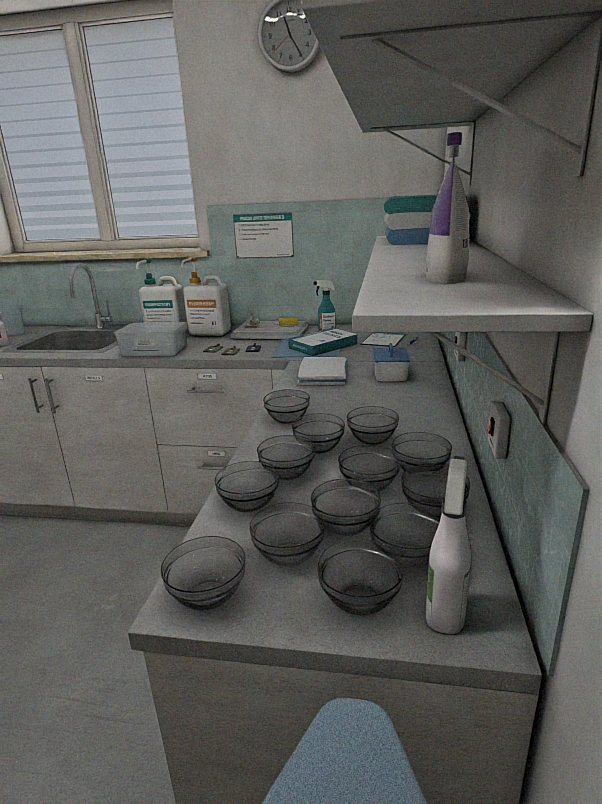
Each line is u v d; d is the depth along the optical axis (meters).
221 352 2.259
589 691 0.581
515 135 0.987
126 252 2.690
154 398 2.277
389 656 0.746
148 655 0.821
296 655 0.768
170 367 2.206
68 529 2.620
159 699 0.858
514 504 0.907
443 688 0.745
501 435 0.955
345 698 0.723
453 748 0.789
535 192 0.842
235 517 1.087
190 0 2.226
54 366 2.298
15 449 2.513
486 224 1.267
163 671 0.830
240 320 2.733
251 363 2.138
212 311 2.465
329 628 0.799
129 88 2.577
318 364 1.929
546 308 0.623
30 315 2.925
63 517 2.714
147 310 2.512
